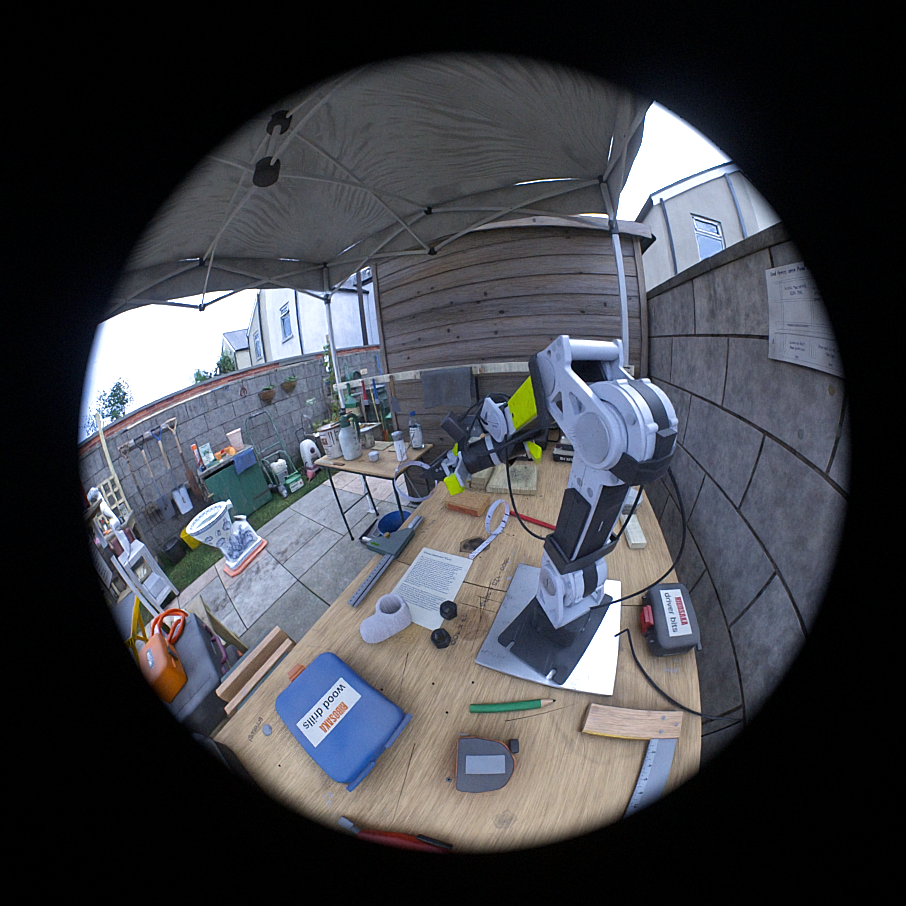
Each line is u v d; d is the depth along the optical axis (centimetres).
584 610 25.4
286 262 100.3
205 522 118.3
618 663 21.7
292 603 113.0
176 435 132.9
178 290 41.4
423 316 143.4
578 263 95.9
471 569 45.4
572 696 19.5
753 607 18.5
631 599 31.1
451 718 19.2
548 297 111.5
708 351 47.5
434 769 12.1
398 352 162.0
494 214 82.9
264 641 25.8
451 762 13.1
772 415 22.3
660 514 87.1
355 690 19.7
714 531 43.5
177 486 133.7
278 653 24.6
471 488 74.2
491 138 44.5
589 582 22.6
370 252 116.3
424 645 30.5
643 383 14.2
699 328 49.9
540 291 111.6
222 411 196.5
